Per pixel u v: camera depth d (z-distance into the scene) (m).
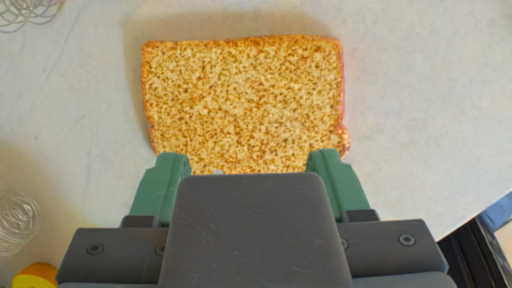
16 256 0.344
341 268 0.066
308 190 0.085
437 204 0.252
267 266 0.067
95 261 0.096
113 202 0.296
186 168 0.161
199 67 0.232
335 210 0.126
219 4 0.229
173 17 0.236
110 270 0.094
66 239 0.321
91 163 0.287
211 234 0.074
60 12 0.247
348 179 0.139
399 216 0.260
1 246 0.343
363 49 0.225
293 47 0.217
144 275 0.093
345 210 0.123
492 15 0.204
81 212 0.306
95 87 0.263
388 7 0.213
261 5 0.225
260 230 0.075
